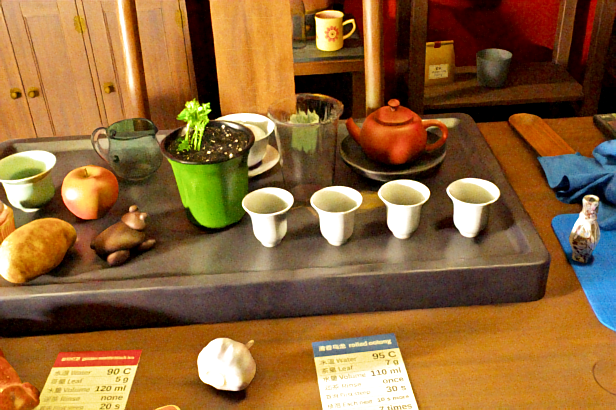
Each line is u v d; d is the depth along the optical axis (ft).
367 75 3.922
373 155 3.054
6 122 7.642
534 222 3.038
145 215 2.715
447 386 2.263
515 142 3.676
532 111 9.249
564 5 8.262
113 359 2.429
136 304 2.515
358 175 3.185
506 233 2.745
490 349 2.396
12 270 2.494
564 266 2.768
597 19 7.393
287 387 2.288
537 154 3.555
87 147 3.529
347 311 2.579
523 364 2.331
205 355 2.220
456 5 8.467
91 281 2.599
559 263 2.785
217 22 3.789
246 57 3.877
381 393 2.246
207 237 2.812
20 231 2.570
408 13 8.216
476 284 2.541
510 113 9.249
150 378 2.349
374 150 3.034
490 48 8.770
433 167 2.998
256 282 2.495
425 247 2.691
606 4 7.254
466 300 2.578
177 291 2.493
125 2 3.667
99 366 2.403
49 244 2.592
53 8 7.007
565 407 2.170
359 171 3.019
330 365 2.361
